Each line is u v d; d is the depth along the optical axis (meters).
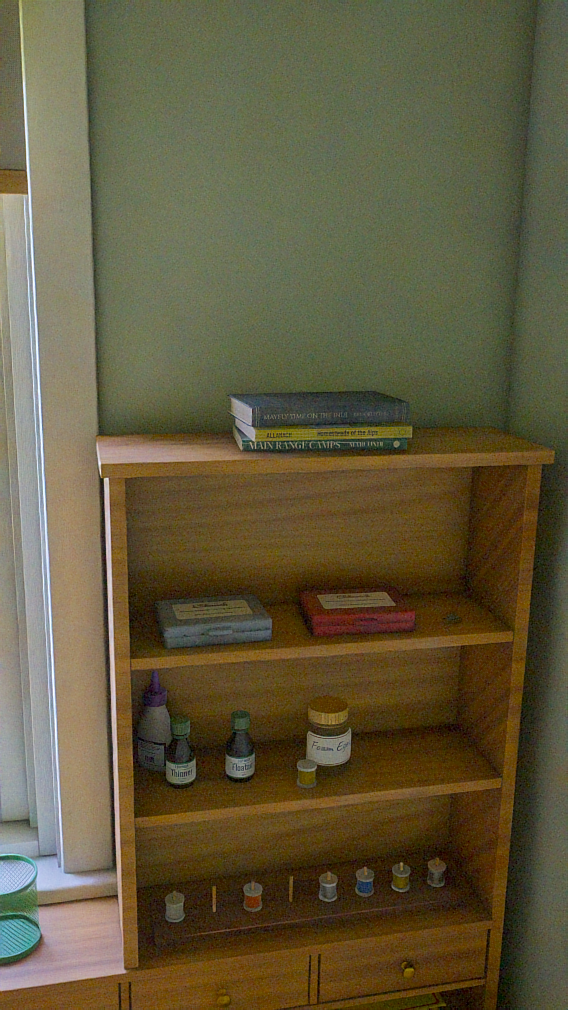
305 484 1.207
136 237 1.119
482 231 1.210
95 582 1.195
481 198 1.199
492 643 1.213
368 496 1.230
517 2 1.150
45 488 1.153
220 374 1.181
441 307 1.223
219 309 1.161
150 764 1.200
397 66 1.137
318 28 1.107
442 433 1.192
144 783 1.175
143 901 1.268
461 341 1.240
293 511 1.212
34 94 1.044
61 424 1.138
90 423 1.145
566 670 1.150
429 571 1.276
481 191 1.197
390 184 1.170
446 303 1.223
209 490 1.181
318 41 1.110
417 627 1.158
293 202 1.149
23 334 1.147
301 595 1.187
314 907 1.244
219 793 1.155
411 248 1.195
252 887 1.236
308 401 1.077
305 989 1.214
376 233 1.181
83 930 1.211
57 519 1.165
